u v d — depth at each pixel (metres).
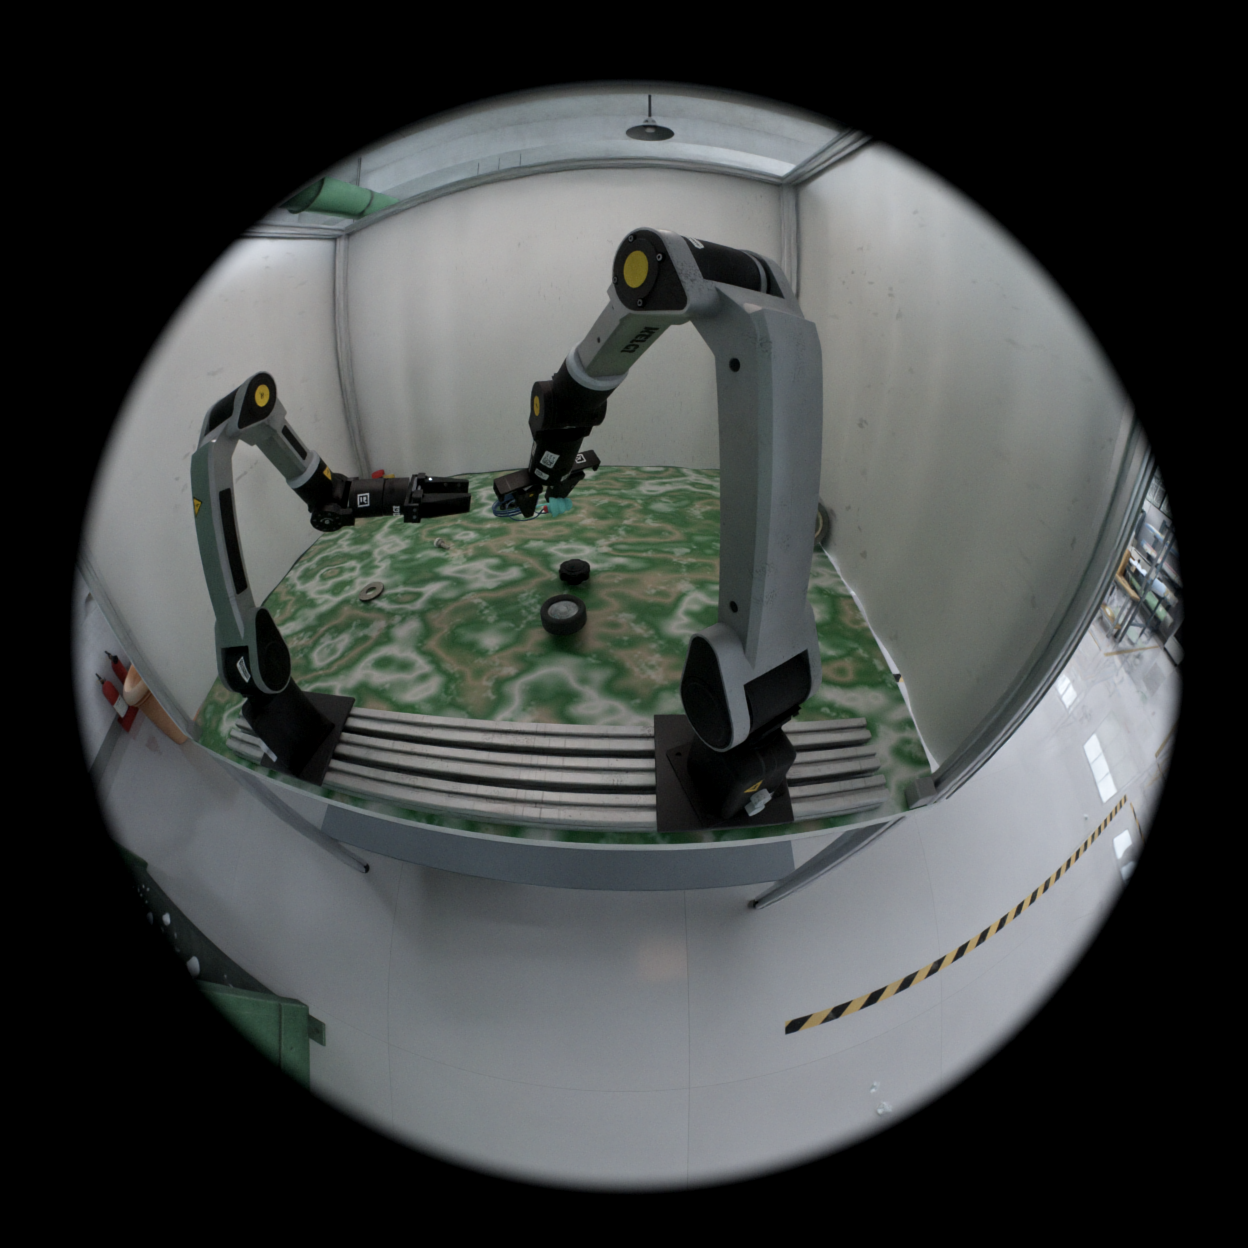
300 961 0.561
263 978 0.429
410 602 0.617
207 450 0.171
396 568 0.693
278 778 0.361
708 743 0.288
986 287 0.143
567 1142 0.291
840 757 0.386
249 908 0.614
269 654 0.289
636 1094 0.452
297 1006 0.394
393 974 0.651
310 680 0.487
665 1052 0.563
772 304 0.152
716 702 0.258
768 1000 0.657
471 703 0.475
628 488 0.918
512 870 0.756
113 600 0.165
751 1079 0.459
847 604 0.620
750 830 0.363
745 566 0.218
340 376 0.731
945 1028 0.375
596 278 0.668
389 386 0.817
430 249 0.537
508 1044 0.557
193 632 0.402
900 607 0.501
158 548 0.279
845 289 0.445
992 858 0.796
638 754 0.407
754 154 1.268
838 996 0.620
